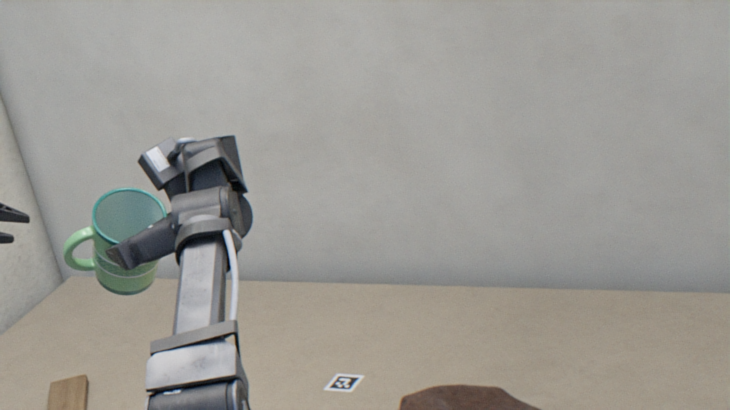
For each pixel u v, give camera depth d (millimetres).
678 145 2029
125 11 2476
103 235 1758
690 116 2001
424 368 2098
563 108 2102
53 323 2618
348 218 2409
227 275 2619
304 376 2180
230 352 1293
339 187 2391
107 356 2436
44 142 2727
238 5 2340
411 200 2322
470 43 2138
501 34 2104
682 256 2102
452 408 1954
